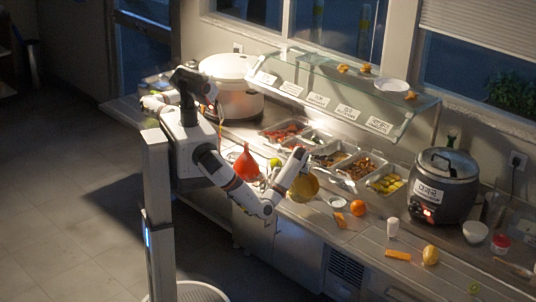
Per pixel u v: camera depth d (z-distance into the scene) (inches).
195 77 94.77
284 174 103.12
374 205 115.17
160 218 103.79
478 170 107.31
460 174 104.90
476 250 103.85
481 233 106.27
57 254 149.92
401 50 123.60
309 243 130.07
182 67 97.18
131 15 190.79
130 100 156.83
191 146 95.90
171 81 96.88
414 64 124.91
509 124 113.79
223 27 159.36
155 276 108.70
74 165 189.27
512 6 104.05
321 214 115.15
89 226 161.35
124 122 146.67
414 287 97.62
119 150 199.48
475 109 118.26
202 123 100.24
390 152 133.36
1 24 217.86
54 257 148.78
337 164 128.24
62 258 148.68
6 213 163.94
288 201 118.54
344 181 121.89
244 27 157.80
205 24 165.36
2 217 162.14
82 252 151.37
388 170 129.46
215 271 148.27
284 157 129.41
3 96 223.53
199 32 168.39
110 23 200.90
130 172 187.46
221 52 164.56
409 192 111.57
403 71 125.03
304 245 131.50
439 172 105.36
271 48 150.39
